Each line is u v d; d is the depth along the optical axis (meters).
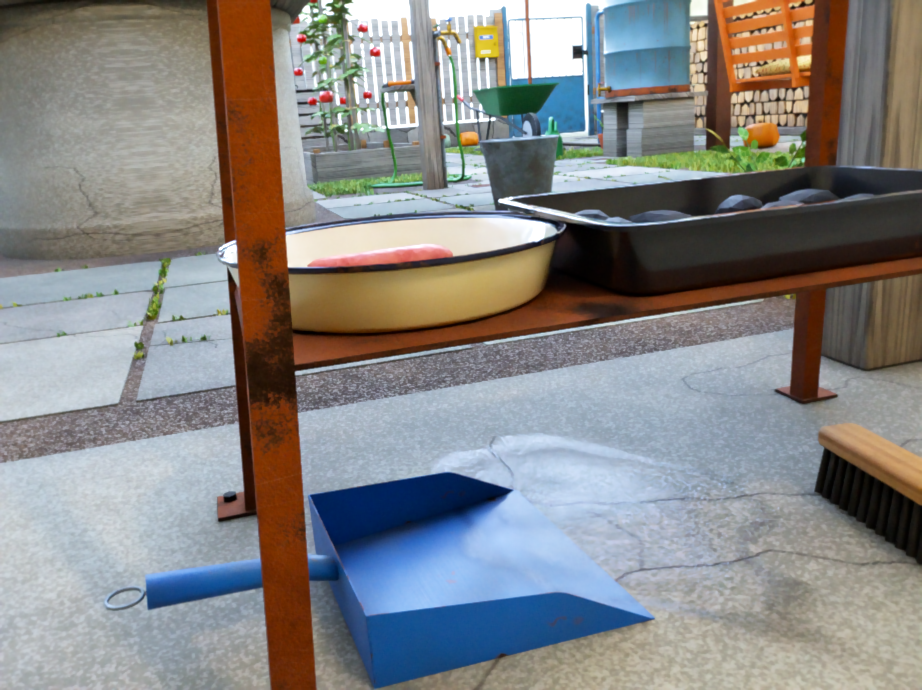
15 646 0.584
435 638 0.516
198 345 1.374
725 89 5.334
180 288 1.900
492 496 0.756
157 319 1.606
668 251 0.501
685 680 0.501
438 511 0.732
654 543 0.659
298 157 2.960
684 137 5.252
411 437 0.916
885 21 0.911
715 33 5.237
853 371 1.025
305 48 8.833
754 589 0.588
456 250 0.654
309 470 0.848
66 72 2.387
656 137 5.190
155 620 0.603
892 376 0.998
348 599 0.553
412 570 0.643
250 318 0.367
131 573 0.671
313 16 5.926
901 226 0.553
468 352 1.229
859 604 0.562
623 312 0.480
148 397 1.117
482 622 0.523
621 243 0.499
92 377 1.230
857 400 0.929
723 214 0.499
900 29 0.907
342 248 0.651
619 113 5.436
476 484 0.745
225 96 0.353
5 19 2.355
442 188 4.048
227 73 0.348
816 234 0.532
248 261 0.363
